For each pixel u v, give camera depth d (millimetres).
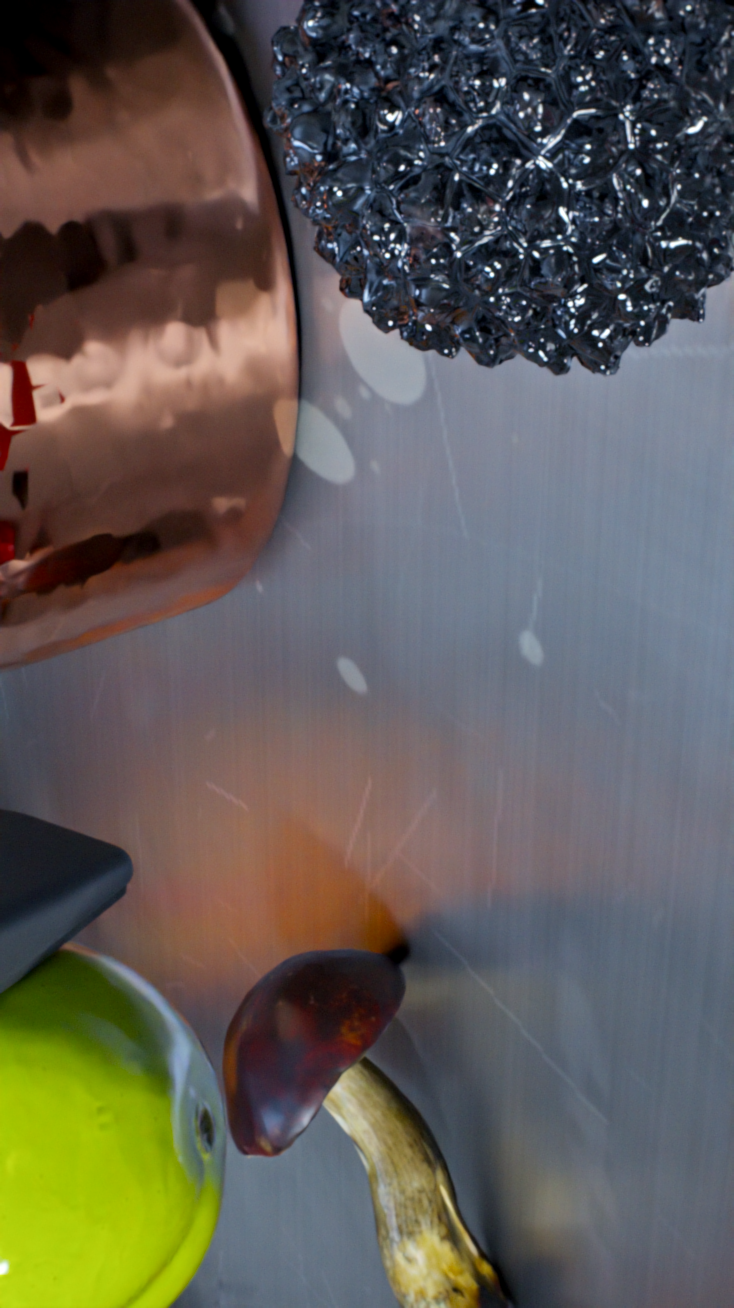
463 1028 323
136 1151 153
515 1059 312
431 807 315
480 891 309
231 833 378
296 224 307
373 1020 319
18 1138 150
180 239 294
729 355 234
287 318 305
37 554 298
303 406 318
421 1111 342
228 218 298
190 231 295
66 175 287
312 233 303
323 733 338
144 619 330
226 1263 433
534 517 274
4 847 164
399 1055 344
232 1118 327
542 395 266
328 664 331
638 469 253
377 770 326
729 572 244
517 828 296
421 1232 325
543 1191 315
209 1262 441
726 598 245
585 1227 307
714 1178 276
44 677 437
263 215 301
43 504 294
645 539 256
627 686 266
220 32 311
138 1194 153
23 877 159
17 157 284
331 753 338
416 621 306
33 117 287
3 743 468
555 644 277
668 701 260
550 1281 320
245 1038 324
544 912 296
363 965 327
